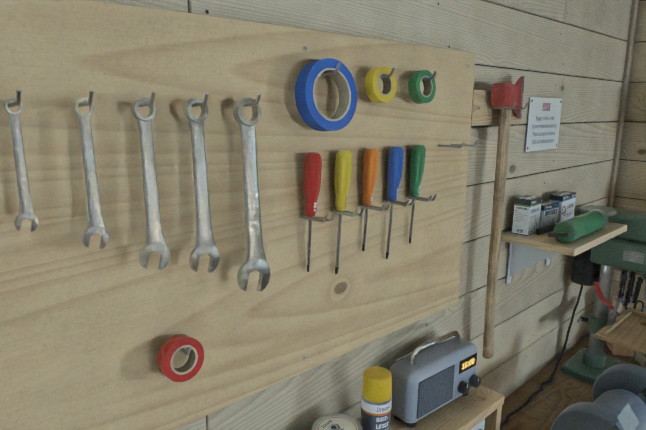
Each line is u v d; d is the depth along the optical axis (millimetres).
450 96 1078
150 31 625
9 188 549
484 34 1182
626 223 1554
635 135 1881
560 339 1848
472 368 1151
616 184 1953
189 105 641
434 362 1073
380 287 1021
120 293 654
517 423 1462
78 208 602
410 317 1111
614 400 1234
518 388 1646
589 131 1713
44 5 543
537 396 1600
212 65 690
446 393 1095
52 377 612
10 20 524
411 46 966
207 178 675
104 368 656
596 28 1618
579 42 1546
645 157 1866
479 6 1150
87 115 561
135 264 662
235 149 737
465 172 1167
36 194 568
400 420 1083
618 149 1907
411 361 1058
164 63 644
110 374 663
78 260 612
